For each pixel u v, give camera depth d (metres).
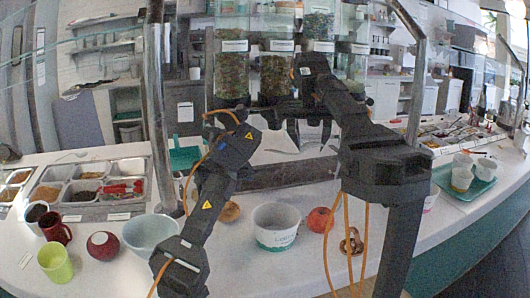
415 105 0.933
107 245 0.539
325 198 0.870
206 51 0.840
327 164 1.082
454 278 1.291
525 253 1.369
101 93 2.597
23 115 1.761
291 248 0.659
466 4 4.231
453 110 1.858
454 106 4.278
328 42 0.822
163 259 0.418
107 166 0.996
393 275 0.314
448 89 4.096
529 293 0.916
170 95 2.564
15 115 1.582
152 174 0.963
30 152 1.898
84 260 0.522
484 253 1.411
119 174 1.060
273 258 0.625
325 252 0.427
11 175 0.798
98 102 2.616
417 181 0.289
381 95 3.423
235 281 0.550
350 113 0.412
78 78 2.702
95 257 0.513
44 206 0.603
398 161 0.280
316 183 0.955
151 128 0.664
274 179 0.969
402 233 0.300
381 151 0.339
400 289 0.326
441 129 1.524
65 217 0.654
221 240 0.676
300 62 0.527
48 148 2.288
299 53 0.568
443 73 4.233
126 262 0.555
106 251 0.527
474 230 1.093
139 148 1.172
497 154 1.190
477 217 0.796
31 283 0.363
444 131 1.492
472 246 1.187
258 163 1.085
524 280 1.091
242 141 0.539
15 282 0.320
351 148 0.362
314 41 0.819
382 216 0.774
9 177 0.778
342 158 0.358
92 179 0.891
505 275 1.257
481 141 1.309
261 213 0.704
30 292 0.334
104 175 0.928
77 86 2.470
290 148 1.224
